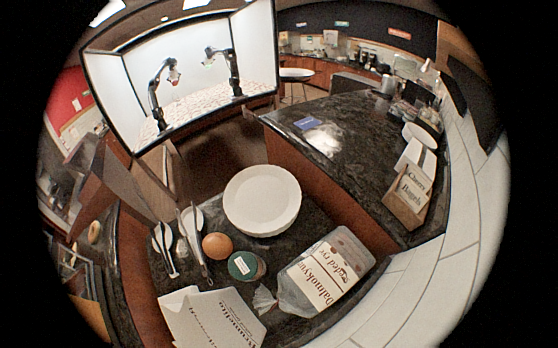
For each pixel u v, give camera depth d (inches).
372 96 27.73
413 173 9.68
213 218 16.57
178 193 55.74
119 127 25.19
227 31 46.53
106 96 17.39
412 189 8.58
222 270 12.49
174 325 3.65
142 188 58.95
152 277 10.75
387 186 11.00
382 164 12.81
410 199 8.70
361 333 3.33
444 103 16.52
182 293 9.15
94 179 17.03
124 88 29.13
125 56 23.85
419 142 11.75
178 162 69.40
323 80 116.92
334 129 17.10
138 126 40.16
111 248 7.59
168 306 4.36
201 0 43.33
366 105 23.13
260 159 65.45
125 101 30.20
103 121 54.99
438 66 4.87
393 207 8.98
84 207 13.90
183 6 41.63
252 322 7.87
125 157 64.86
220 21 40.17
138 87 39.31
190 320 5.19
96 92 11.68
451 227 3.44
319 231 14.81
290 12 99.38
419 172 9.17
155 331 4.95
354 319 5.08
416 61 45.00
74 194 16.04
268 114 20.42
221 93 50.45
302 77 55.87
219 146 74.49
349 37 78.64
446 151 8.49
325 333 5.42
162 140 33.73
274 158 24.28
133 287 7.25
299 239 14.45
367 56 79.48
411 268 4.95
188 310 5.96
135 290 7.22
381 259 8.98
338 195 13.89
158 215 48.47
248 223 14.04
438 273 2.40
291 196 15.83
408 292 3.46
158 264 12.08
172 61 30.08
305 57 114.99
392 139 15.71
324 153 14.25
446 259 2.45
